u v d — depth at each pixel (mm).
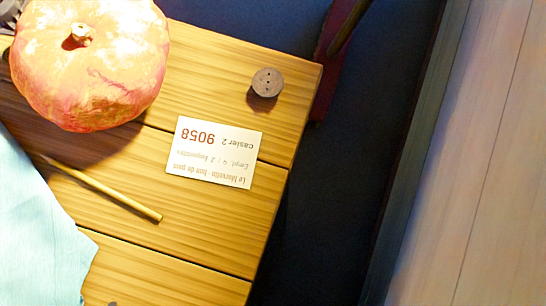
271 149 1048
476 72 928
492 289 512
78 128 1002
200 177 1037
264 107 1062
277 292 1894
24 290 996
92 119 991
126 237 1021
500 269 507
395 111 1999
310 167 1965
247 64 1076
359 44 2041
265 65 1076
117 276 1010
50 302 993
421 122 1503
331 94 1921
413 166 1365
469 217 675
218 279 1009
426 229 938
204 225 1025
